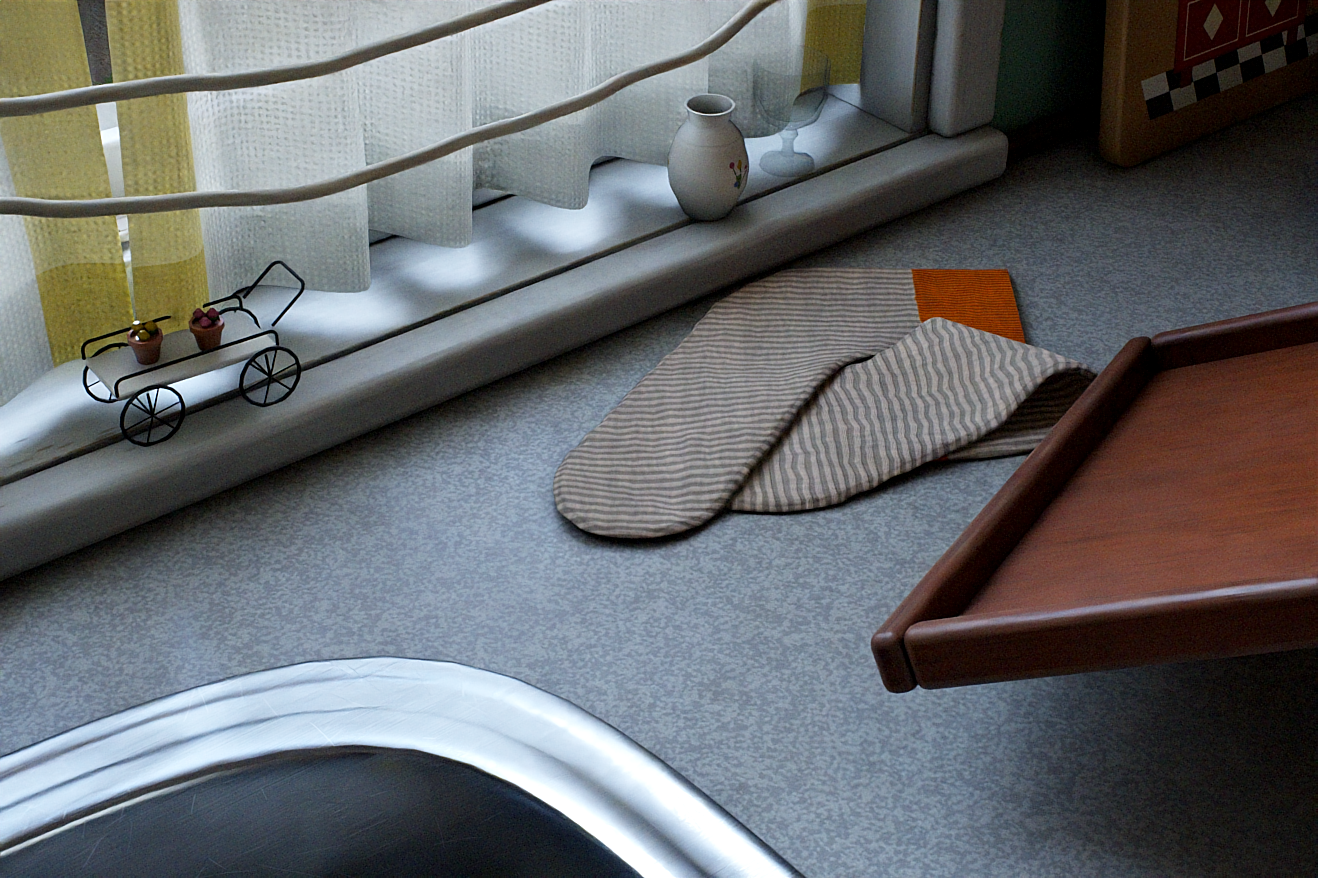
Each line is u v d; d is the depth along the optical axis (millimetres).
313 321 827
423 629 710
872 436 795
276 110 781
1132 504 691
